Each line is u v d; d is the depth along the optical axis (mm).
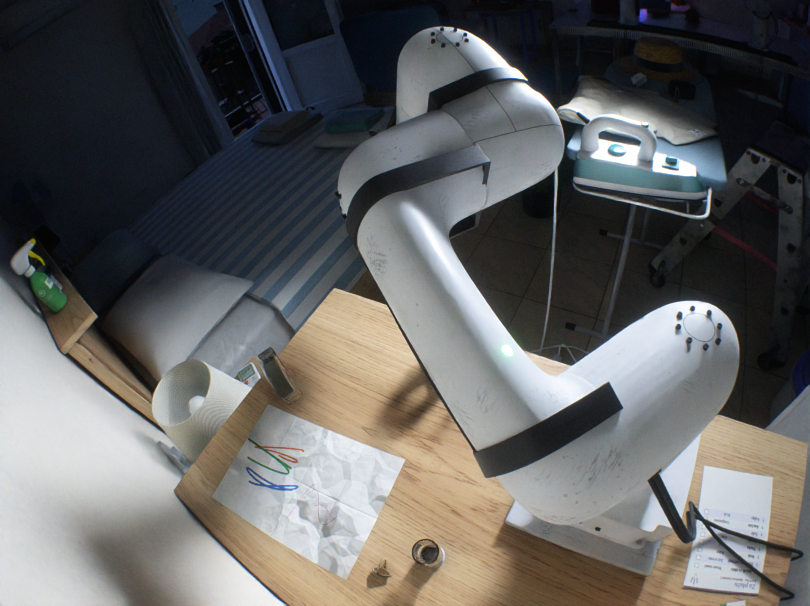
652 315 208
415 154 229
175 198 2122
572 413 167
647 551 321
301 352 639
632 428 164
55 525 183
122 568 209
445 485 448
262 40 3316
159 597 211
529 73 3533
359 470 485
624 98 910
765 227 1582
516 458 168
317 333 659
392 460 485
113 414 656
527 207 1999
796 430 415
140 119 2619
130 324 1194
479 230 2049
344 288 1467
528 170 256
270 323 1249
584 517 168
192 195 2064
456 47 257
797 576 247
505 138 239
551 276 1023
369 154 233
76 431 390
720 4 2446
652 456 164
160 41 2370
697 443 316
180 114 2804
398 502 446
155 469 560
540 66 3642
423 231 209
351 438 518
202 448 641
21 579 107
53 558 149
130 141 2615
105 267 1546
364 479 475
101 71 2180
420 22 1710
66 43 1840
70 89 2030
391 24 1790
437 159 226
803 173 742
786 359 1076
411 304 206
